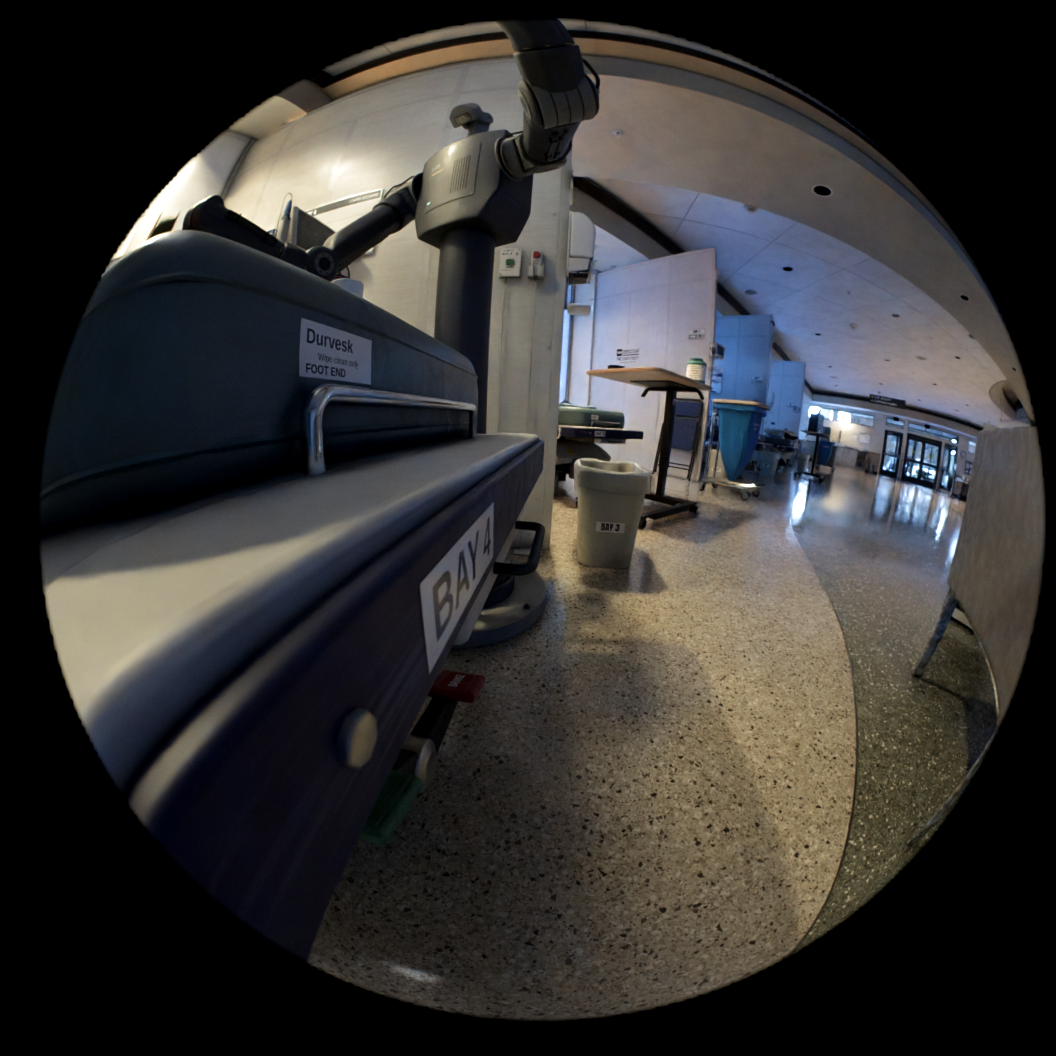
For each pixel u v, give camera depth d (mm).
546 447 1395
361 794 63
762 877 276
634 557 1479
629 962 185
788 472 6152
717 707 650
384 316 233
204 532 72
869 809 311
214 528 76
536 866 346
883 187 858
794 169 1338
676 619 1002
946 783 223
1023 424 1914
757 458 5271
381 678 78
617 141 1633
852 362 7281
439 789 459
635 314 3946
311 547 73
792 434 6822
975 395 4500
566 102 255
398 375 262
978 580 363
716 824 391
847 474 8202
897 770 360
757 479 4486
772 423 7422
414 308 1259
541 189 1081
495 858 355
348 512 98
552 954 209
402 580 90
